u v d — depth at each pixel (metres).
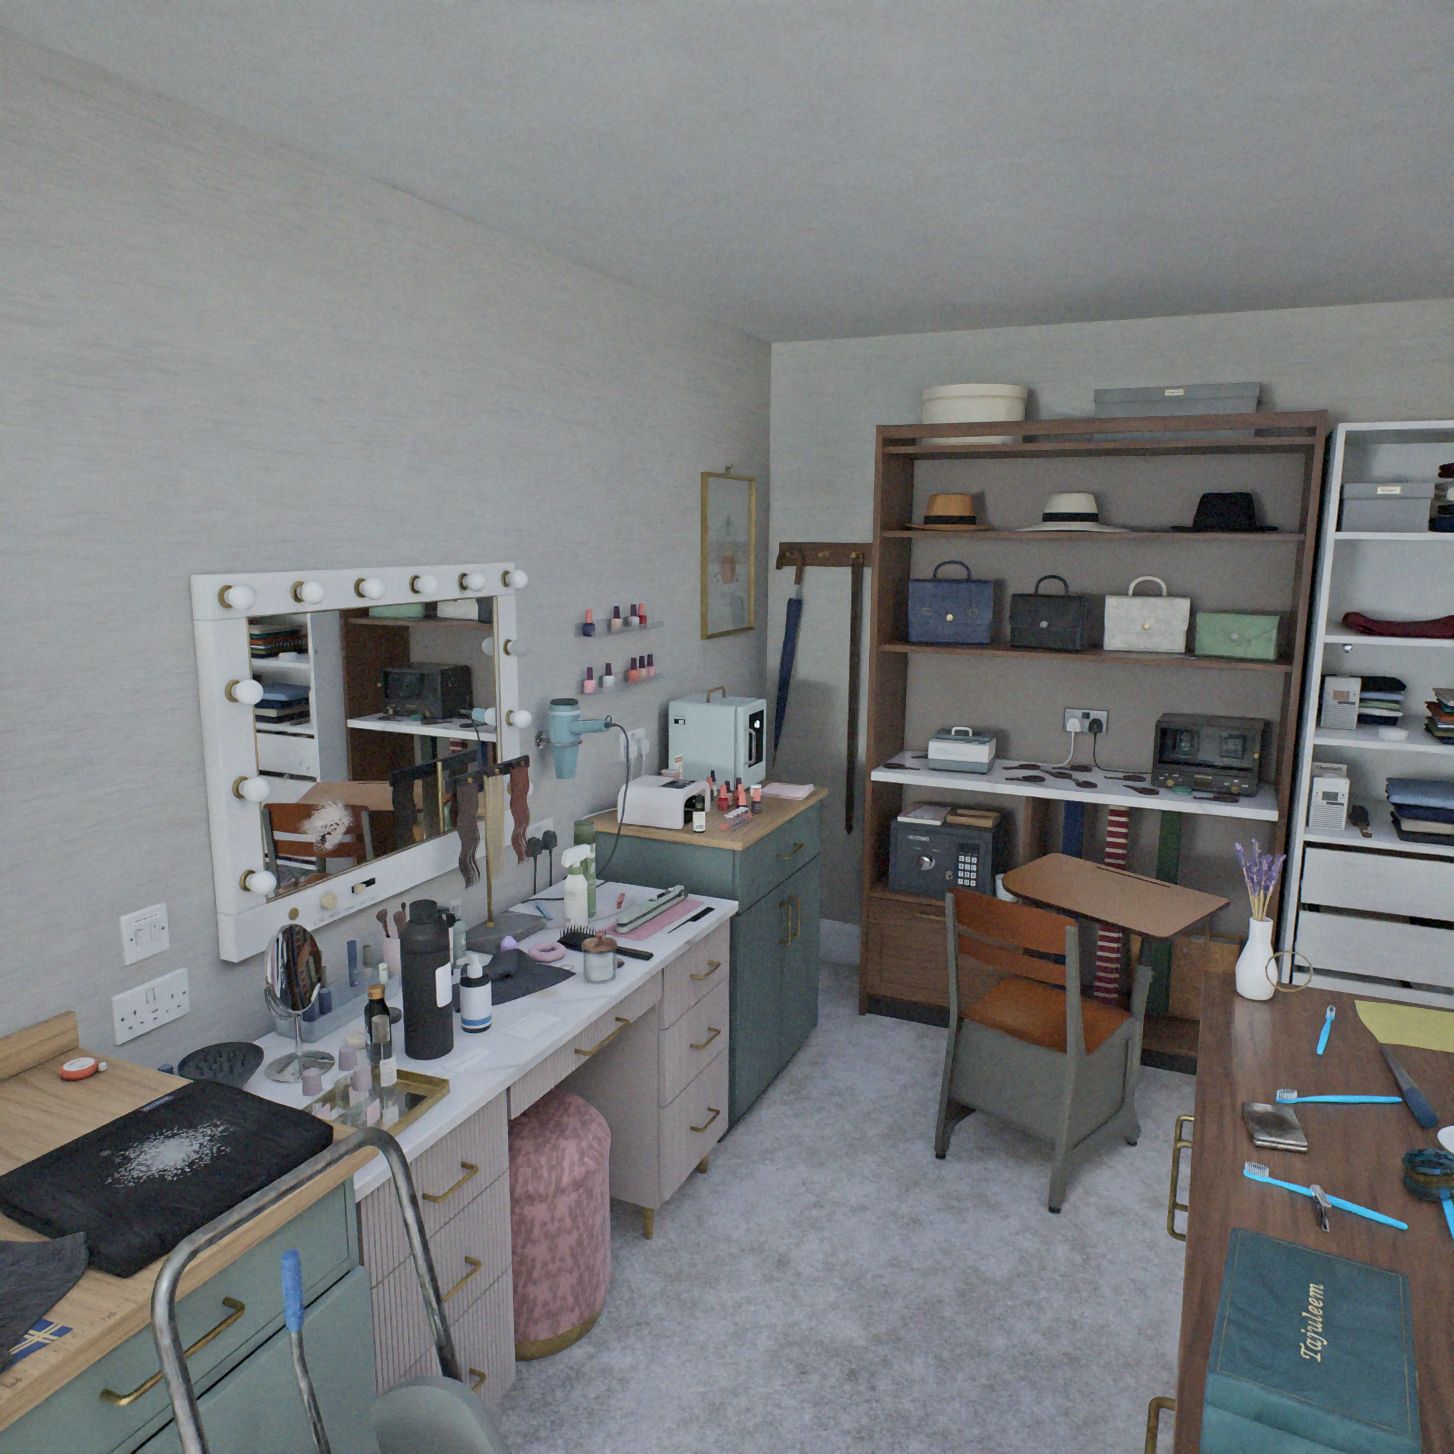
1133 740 3.799
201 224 1.865
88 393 1.706
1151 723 3.766
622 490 3.217
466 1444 1.273
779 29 1.538
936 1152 3.048
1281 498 3.497
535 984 2.324
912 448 3.565
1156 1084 3.468
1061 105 1.806
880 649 3.728
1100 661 3.441
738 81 1.718
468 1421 1.265
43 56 1.603
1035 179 2.187
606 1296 2.494
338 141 1.998
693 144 2.001
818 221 2.496
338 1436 1.501
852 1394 2.216
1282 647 3.564
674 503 3.523
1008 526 3.856
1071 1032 2.744
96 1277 1.208
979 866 3.711
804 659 4.284
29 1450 1.110
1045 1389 2.233
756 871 3.048
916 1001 3.869
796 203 2.359
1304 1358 0.973
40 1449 1.121
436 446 2.456
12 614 1.626
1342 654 3.512
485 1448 1.259
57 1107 1.560
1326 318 3.397
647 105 1.818
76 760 1.736
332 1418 1.487
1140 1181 2.950
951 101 1.792
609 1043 2.609
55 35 1.573
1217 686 3.662
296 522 2.106
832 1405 2.188
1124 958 3.931
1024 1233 2.728
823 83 1.724
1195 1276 1.222
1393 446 3.366
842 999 4.080
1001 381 3.819
